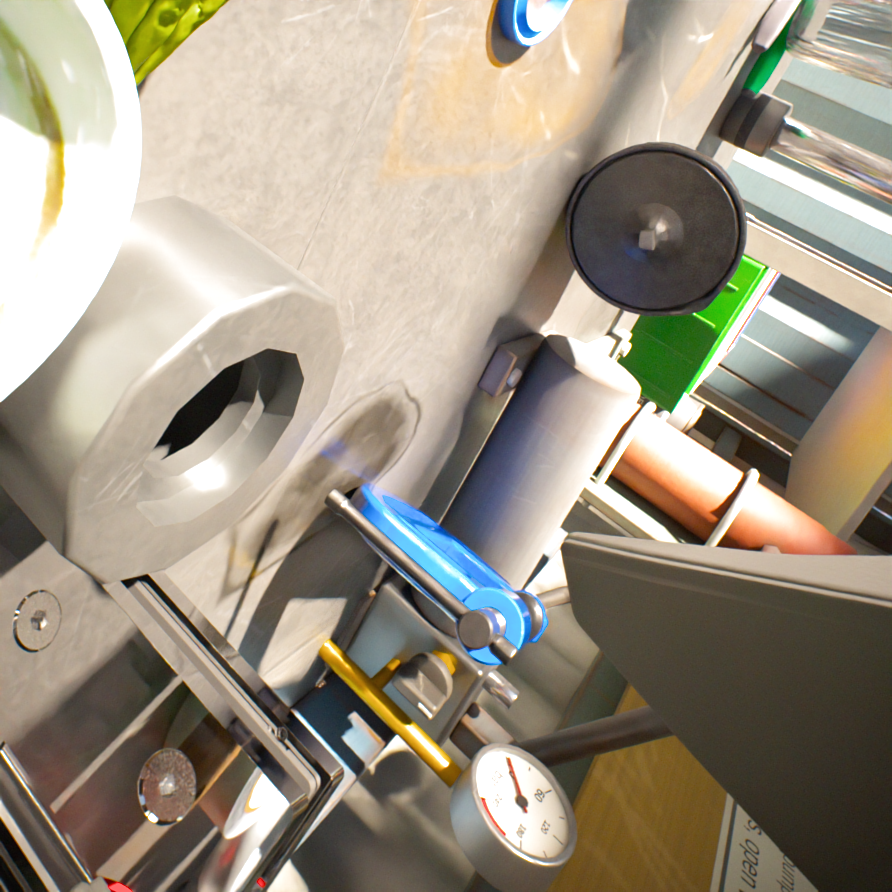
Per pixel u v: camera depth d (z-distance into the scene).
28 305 0.132
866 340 1.693
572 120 0.350
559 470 0.451
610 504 0.645
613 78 0.365
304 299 0.161
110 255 0.133
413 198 0.265
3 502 0.180
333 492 0.296
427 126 0.247
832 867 0.082
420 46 0.220
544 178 0.361
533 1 0.260
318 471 0.325
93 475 0.134
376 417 0.347
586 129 0.373
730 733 0.088
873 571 0.079
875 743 0.077
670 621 0.091
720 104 0.594
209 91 0.164
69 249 0.132
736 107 0.631
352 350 0.290
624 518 0.638
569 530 1.061
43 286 0.132
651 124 0.463
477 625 0.257
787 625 0.081
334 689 0.529
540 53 0.286
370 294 0.277
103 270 0.134
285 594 0.376
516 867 0.391
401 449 0.403
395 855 0.518
